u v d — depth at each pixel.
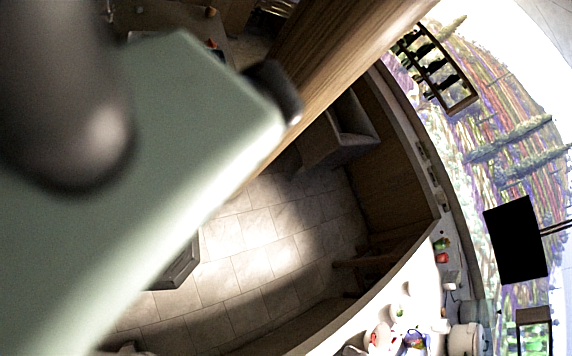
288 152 2.110
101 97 0.055
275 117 0.177
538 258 0.810
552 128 0.805
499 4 0.901
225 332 1.142
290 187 1.936
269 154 0.940
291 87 0.272
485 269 1.347
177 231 0.107
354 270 1.584
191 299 1.143
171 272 0.961
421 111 1.855
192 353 0.978
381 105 1.868
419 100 1.850
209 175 0.125
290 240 1.702
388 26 0.384
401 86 1.993
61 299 0.056
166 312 1.028
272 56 0.592
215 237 1.408
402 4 0.326
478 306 1.349
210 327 1.114
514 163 1.130
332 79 0.550
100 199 0.085
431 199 1.549
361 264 1.513
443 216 1.503
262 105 0.174
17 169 0.061
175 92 0.135
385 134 1.896
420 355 0.730
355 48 0.451
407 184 1.755
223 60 0.774
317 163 1.603
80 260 0.069
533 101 0.910
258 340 1.181
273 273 1.503
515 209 1.007
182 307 1.092
